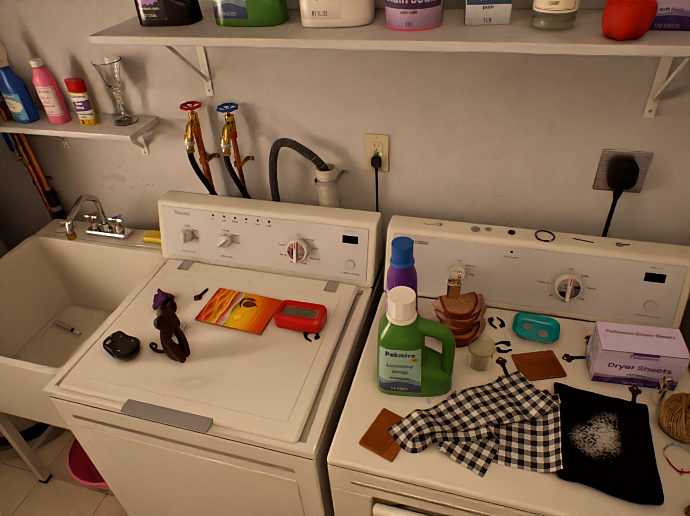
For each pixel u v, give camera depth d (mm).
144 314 1380
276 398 1136
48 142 1798
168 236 1569
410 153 1432
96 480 2002
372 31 1061
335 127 1448
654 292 1216
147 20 1210
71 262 1876
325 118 1440
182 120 1581
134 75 1530
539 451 1009
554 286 1267
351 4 1070
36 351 1834
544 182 1373
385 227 1612
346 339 1282
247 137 1552
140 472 1348
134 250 1742
